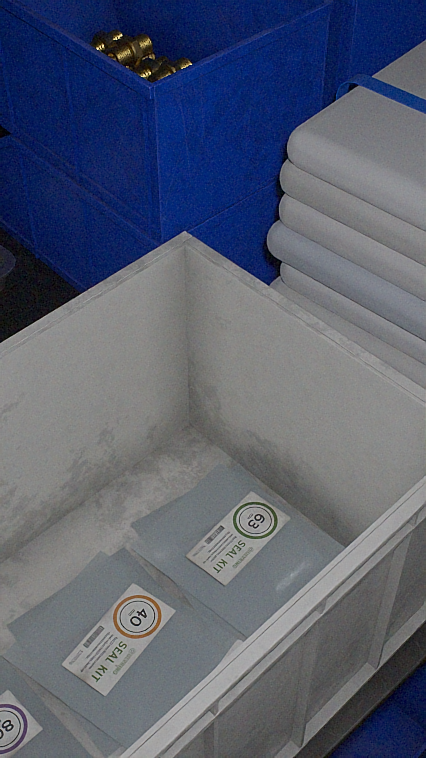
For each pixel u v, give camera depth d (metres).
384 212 0.660
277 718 0.629
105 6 1.043
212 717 0.506
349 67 0.878
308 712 0.679
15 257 1.057
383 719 1.430
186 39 0.984
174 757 0.494
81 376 0.727
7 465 0.720
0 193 1.044
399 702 1.432
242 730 0.587
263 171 0.883
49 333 0.674
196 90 0.764
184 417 0.870
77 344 0.703
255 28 0.899
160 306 0.751
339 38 0.865
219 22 0.933
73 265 0.997
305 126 0.676
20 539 0.786
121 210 0.863
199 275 0.738
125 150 0.806
